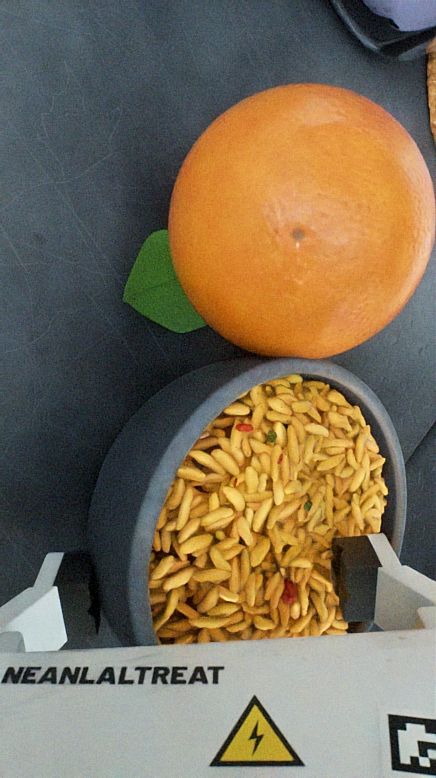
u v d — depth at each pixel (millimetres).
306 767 86
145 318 184
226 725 93
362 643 109
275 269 131
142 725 94
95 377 175
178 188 147
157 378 189
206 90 189
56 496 171
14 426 162
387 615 145
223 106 194
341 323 140
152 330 186
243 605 146
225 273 137
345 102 132
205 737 91
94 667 106
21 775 86
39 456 167
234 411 151
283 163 125
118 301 178
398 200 129
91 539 153
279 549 149
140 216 179
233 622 148
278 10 204
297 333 143
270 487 151
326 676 102
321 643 110
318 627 163
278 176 126
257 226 129
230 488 140
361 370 251
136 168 177
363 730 91
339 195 125
